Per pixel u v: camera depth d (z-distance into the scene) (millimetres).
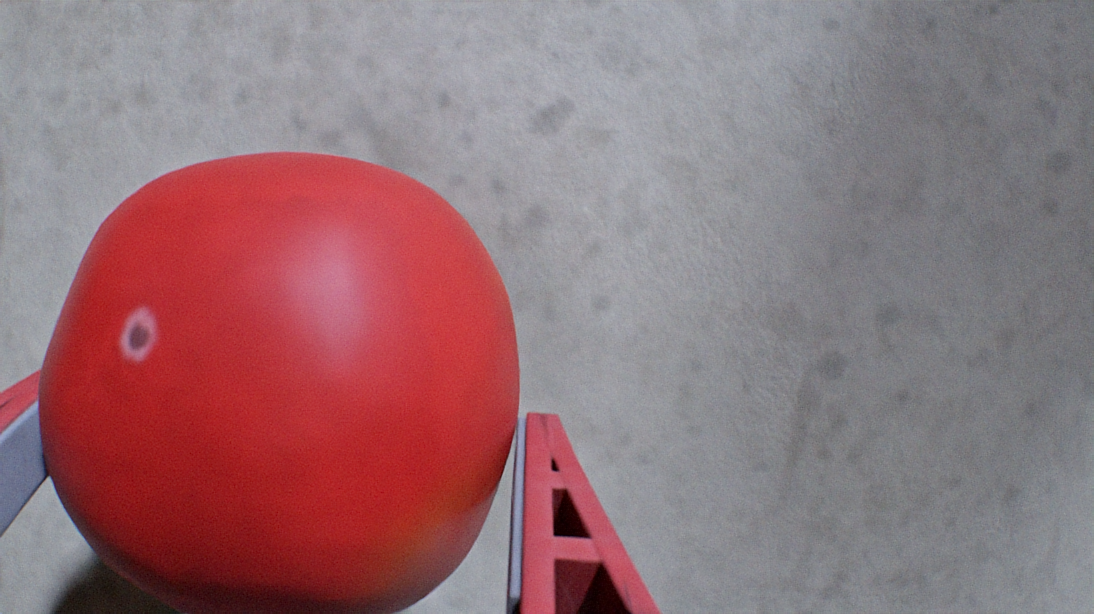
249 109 135
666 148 138
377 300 77
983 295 141
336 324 74
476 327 87
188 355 72
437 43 135
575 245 138
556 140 137
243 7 134
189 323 73
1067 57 138
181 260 75
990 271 140
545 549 76
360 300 76
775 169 138
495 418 89
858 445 142
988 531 144
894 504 143
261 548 74
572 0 135
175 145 135
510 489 141
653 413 141
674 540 142
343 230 78
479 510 92
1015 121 139
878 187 139
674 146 138
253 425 72
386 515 77
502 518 141
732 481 142
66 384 75
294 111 136
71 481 76
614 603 71
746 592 143
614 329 139
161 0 134
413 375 78
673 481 141
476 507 90
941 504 143
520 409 140
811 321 140
